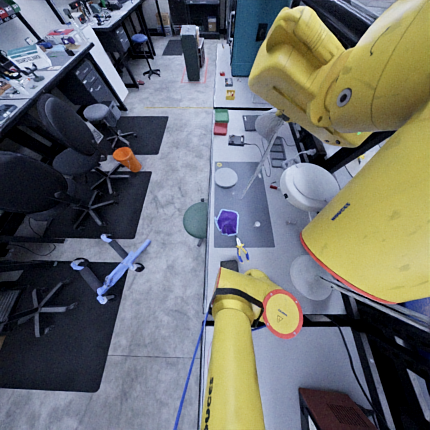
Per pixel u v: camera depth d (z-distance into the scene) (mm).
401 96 61
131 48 2995
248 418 121
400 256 55
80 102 1563
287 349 405
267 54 101
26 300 1081
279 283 480
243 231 555
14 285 1124
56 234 1310
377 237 60
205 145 1820
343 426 283
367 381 370
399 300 65
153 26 3516
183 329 1020
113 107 2013
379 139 385
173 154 1751
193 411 844
